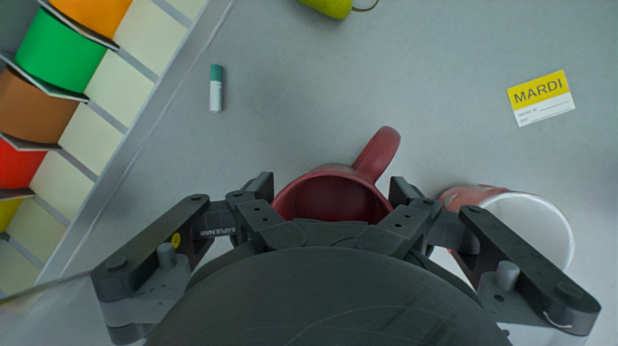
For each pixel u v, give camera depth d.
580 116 0.207
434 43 0.216
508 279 0.074
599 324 0.218
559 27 0.204
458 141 0.220
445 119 0.220
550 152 0.212
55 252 0.247
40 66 0.199
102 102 0.226
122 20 0.218
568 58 0.205
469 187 0.198
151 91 0.220
